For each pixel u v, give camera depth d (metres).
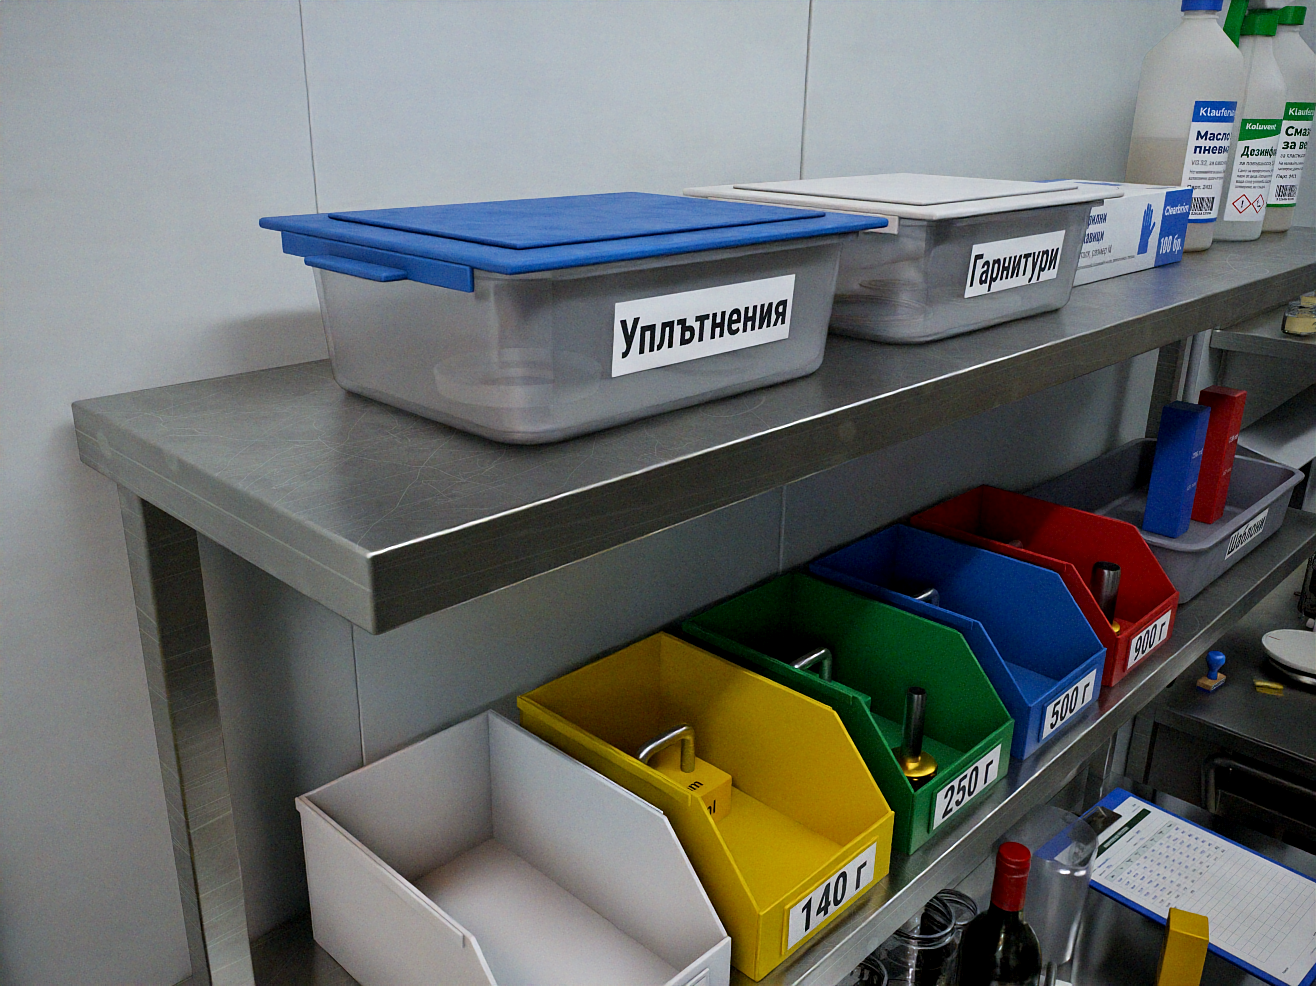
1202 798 1.932
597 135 0.719
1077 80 1.170
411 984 0.588
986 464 1.236
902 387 0.568
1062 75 1.144
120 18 0.503
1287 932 1.342
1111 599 1.016
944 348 0.657
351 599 0.370
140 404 0.514
